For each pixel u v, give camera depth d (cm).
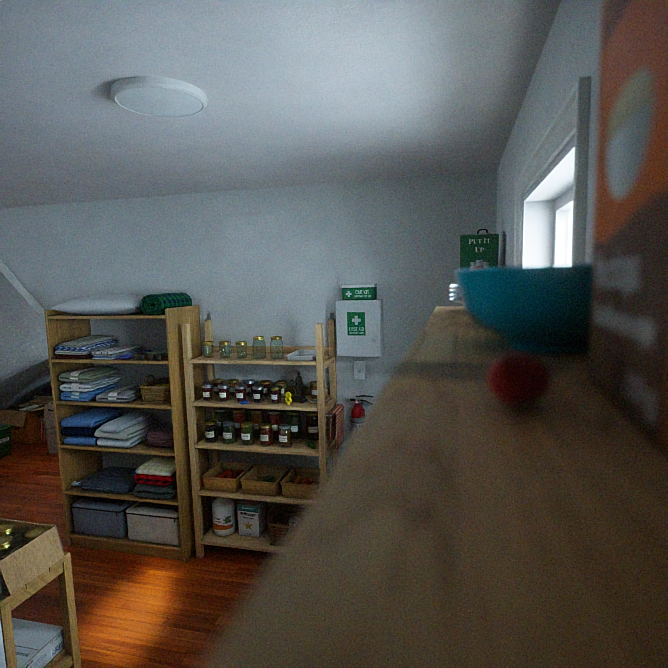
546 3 104.1
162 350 317.6
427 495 12.7
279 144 207.5
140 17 105.2
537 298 31.3
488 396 22.8
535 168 128.3
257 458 329.6
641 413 17.0
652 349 16.2
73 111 161.1
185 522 309.2
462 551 10.1
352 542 10.6
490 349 36.8
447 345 39.5
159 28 110.0
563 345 34.0
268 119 174.7
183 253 324.5
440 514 11.7
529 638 7.7
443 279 284.7
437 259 284.1
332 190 294.5
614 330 20.8
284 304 311.2
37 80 136.0
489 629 7.9
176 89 138.8
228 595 275.2
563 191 142.3
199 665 225.6
